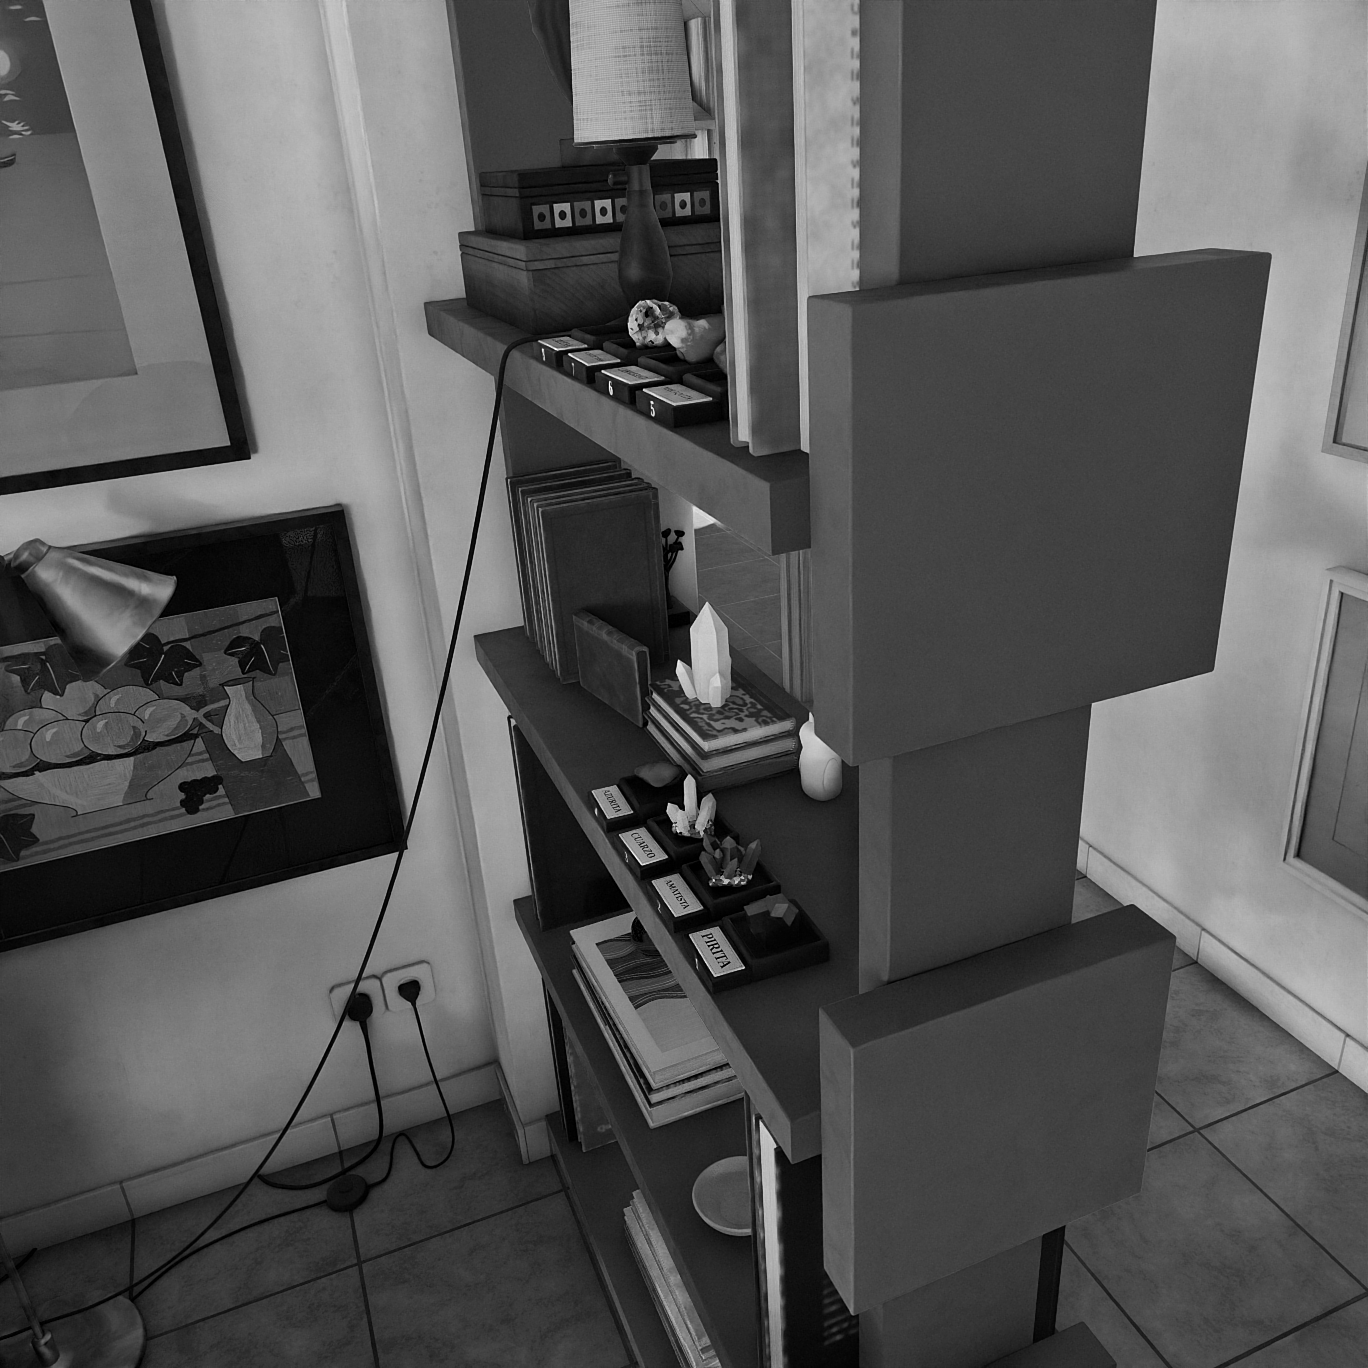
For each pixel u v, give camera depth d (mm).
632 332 928
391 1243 1898
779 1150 870
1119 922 829
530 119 1383
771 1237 942
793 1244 916
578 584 1429
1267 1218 1838
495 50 1342
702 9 6897
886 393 568
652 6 965
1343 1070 2092
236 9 1411
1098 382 613
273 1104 2004
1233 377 645
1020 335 584
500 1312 1773
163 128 1396
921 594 621
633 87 982
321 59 1463
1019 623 653
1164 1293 1734
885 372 564
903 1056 752
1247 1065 2130
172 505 1590
